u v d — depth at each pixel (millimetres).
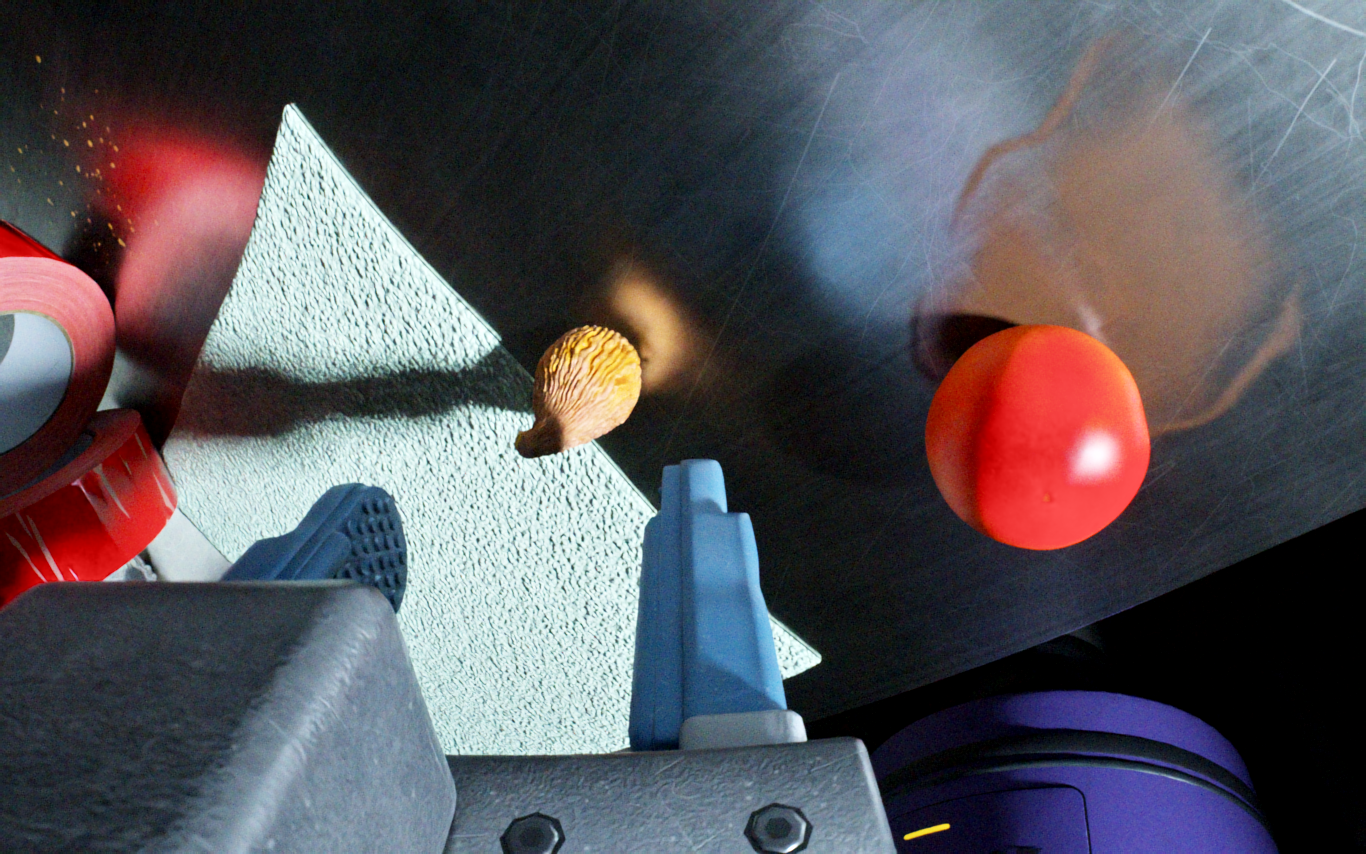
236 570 102
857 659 262
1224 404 171
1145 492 192
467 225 217
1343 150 132
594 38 176
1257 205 145
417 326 243
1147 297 165
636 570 271
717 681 74
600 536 267
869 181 175
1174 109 141
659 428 235
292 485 318
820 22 158
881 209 177
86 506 268
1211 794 379
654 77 177
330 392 276
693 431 231
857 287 190
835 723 891
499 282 225
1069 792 389
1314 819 1357
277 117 218
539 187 204
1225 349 164
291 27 199
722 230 194
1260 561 1094
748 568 95
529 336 232
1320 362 156
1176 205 151
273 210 237
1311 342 155
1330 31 123
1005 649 238
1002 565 220
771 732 65
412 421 269
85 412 313
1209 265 155
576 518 267
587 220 204
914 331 191
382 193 221
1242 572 1116
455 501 284
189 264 268
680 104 179
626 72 179
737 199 188
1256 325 158
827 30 159
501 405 249
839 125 170
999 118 157
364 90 203
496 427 256
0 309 240
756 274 197
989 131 159
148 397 328
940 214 173
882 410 206
